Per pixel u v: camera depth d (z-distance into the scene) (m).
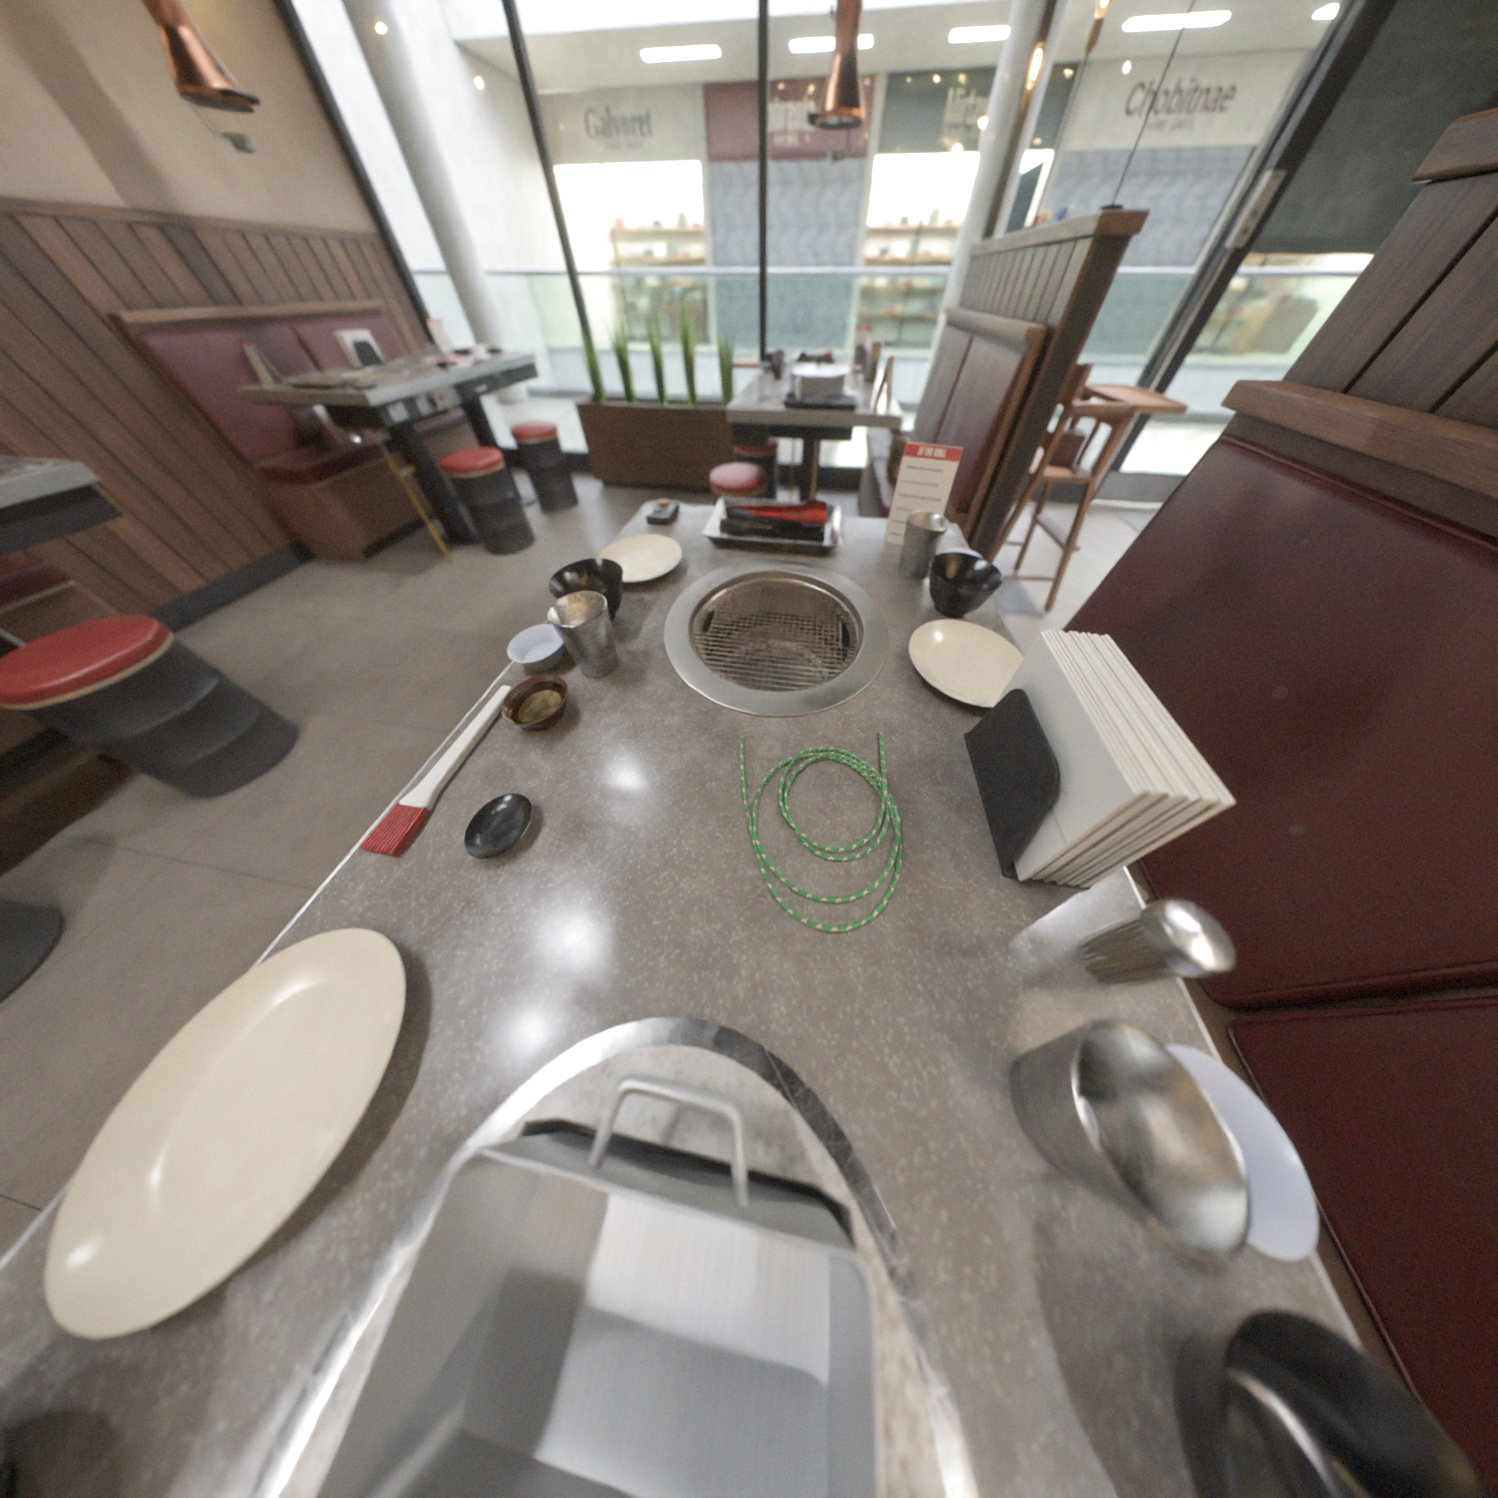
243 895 1.055
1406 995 0.378
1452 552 0.369
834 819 0.346
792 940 0.283
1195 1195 0.165
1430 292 0.438
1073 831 0.252
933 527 0.606
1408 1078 0.346
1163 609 0.642
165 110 1.684
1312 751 0.441
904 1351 0.174
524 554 2.356
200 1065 0.230
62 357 1.504
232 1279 0.187
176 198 1.732
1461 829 0.339
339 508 2.135
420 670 1.660
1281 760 0.466
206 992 0.911
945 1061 0.239
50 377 1.483
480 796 0.362
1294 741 0.458
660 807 0.354
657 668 0.480
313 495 2.024
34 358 1.450
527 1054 0.241
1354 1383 0.145
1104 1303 0.182
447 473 2.051
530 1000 0.259
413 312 2.742
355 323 2.373
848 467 2.992
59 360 1.500
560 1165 0.171
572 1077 0.234
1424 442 0.381
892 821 0.345
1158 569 0.660
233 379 1.896
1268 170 1.841
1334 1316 0.179
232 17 1.840
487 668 1.668
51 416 1.493
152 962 0.951
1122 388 1.625
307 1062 0.233
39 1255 0.192
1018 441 1.355
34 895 1.055
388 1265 0.189
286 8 1.977
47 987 0.918
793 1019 0.253
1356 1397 0.145
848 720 0.424
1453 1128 0.321
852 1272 0.170
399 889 0.307
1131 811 0.226
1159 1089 0.187
